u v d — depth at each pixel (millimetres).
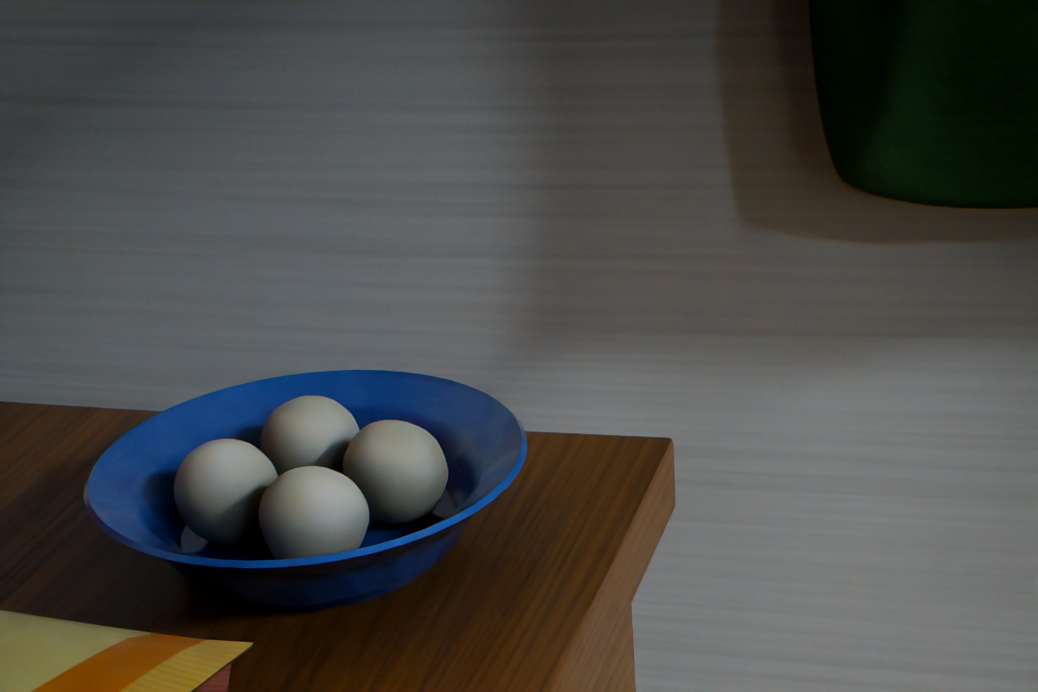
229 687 444
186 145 751
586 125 697
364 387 537
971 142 617
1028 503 733
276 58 719
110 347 817
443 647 453
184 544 496
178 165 757
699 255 713
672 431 759
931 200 633
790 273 707
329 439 501
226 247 772
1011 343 698
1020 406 711
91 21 733
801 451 748
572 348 751
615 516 507
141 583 495
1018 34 593
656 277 723
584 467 536
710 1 660
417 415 526
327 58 713
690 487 772
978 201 630
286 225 758
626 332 740
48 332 823
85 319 813
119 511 478
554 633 454
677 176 698
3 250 805
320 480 463
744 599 796
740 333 726
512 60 692
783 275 708
